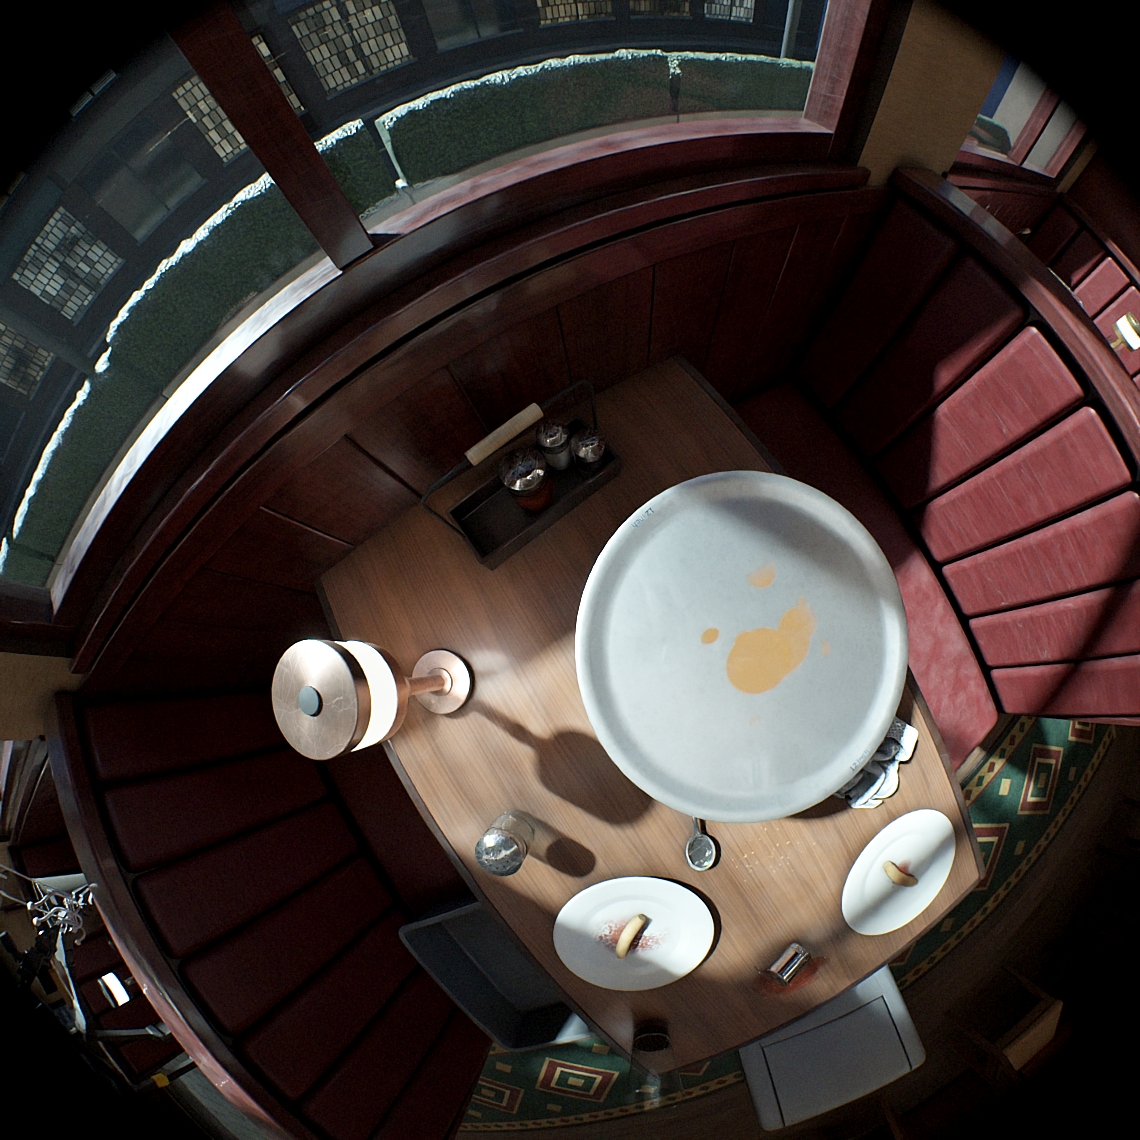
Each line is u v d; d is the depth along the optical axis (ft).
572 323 1.343
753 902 1.328
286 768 2.291
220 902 1.197
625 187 0.924
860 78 0.482
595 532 1.743
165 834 1.169
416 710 1.686
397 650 1.751
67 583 0.787
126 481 0.788
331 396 1.030
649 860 1.440
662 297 1.417
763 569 1.079
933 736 1.352
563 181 0.832
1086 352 0.629
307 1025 1.004
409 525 1.864
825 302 1.993
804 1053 1.004
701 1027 1.171
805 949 1.139
